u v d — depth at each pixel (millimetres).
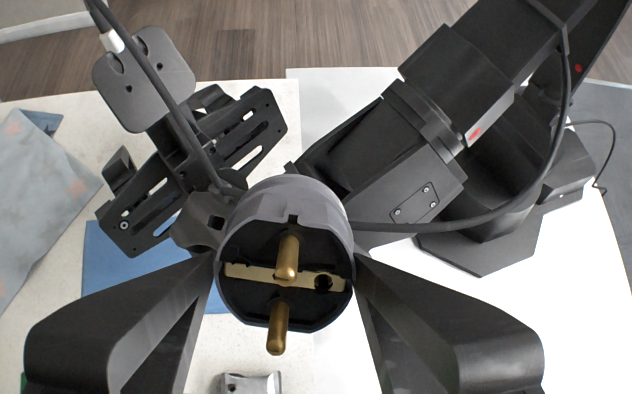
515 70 177
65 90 1654
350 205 188
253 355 358
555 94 348
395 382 105
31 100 486
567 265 506
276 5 1946
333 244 136
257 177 444
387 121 199
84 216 412
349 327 463
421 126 183
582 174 514
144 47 211
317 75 638
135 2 1952
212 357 355
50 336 67
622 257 1391
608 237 529
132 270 386
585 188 568
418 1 2032
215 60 1749
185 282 111
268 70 1730
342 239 133
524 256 501
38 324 69
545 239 524
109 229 266
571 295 485
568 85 179
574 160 524
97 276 380
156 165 270
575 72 316
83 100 487
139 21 1875
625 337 454
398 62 1793
